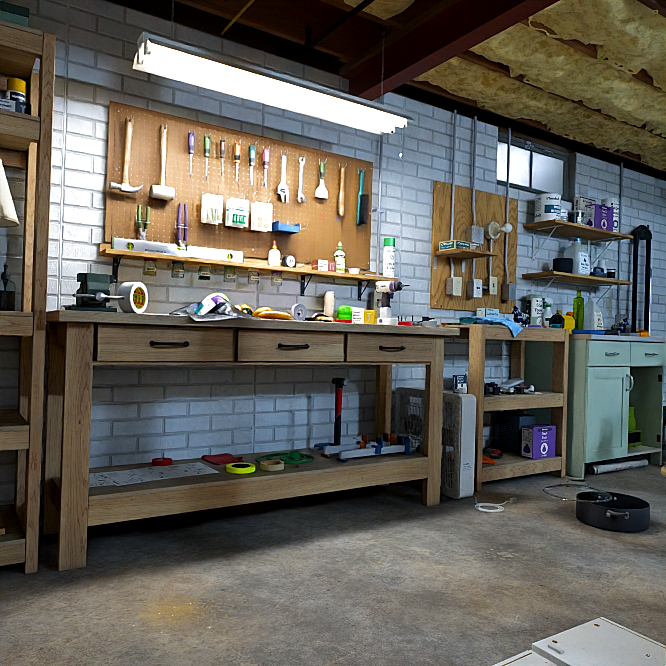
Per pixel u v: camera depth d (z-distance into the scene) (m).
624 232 4.725
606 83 3.270
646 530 2.632
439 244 3.534
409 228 3.493
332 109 2.690
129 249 2.524
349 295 3.260
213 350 2.275
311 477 2.541
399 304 3.458
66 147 2.465
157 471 2.428
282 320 2.377
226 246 2.833
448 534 2.497
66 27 2.463
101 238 2.544
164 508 2.191
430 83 3.442
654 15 2.639
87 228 2.512
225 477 2.372
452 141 3.678
